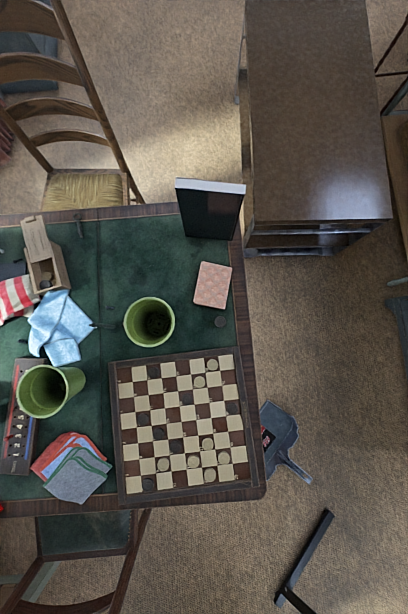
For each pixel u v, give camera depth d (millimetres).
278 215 932
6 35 1244
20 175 1453
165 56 1551
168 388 572
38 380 519
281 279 1351
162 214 641
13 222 643
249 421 555
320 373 1282
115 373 573
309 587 1154
